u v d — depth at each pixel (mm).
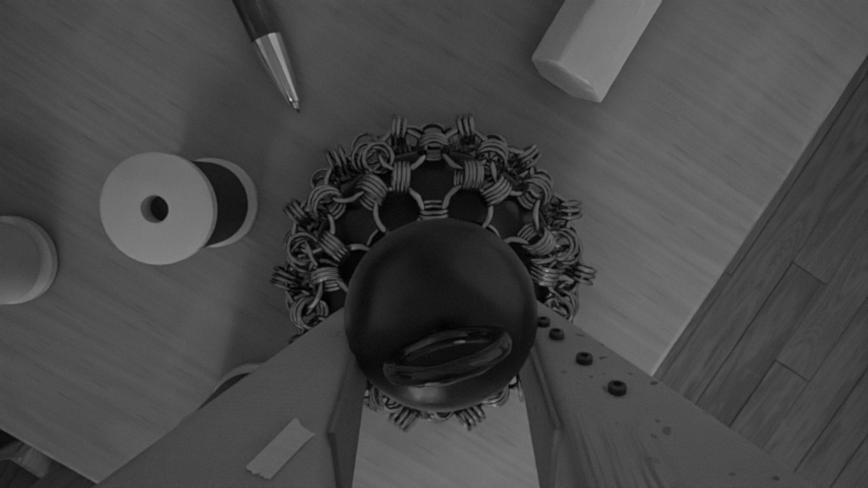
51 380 188
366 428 194
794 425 993
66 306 185
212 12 178
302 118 182
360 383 119
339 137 183
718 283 960
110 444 191
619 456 82
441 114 184
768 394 985
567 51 162
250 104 181
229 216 161
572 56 162
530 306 112
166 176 141
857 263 967
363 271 112
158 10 177
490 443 196
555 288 165
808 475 1005
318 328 124
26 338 186
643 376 103
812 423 995
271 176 184
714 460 81
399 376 85
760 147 190
